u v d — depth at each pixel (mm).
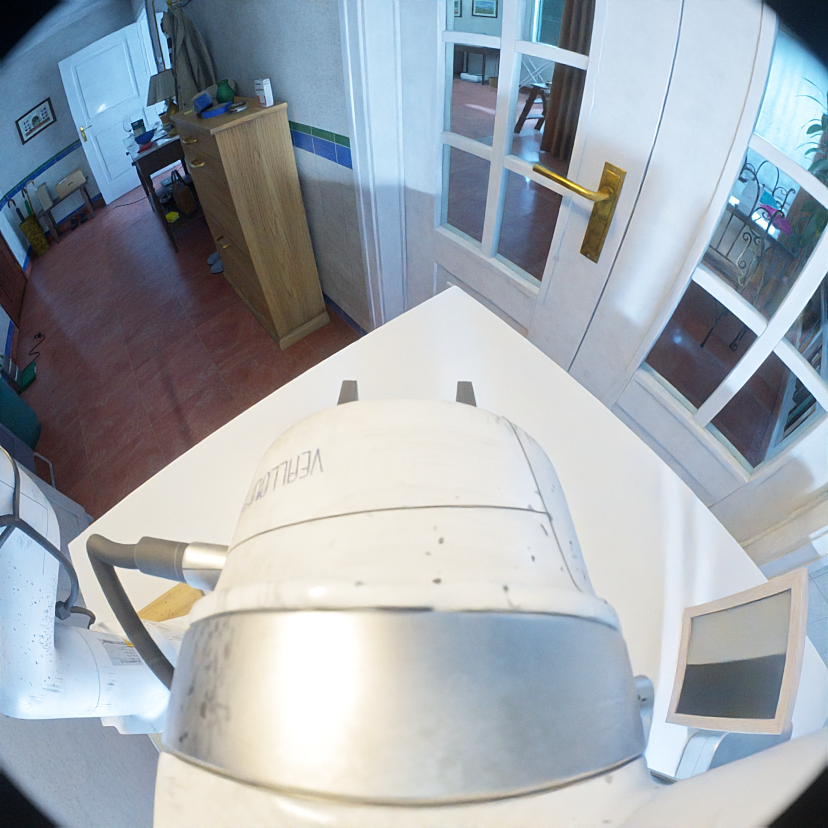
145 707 220
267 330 1739
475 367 547
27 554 144
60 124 1968
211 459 476
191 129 1038
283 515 64
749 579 364
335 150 948
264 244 1295
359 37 568
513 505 65
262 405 519
